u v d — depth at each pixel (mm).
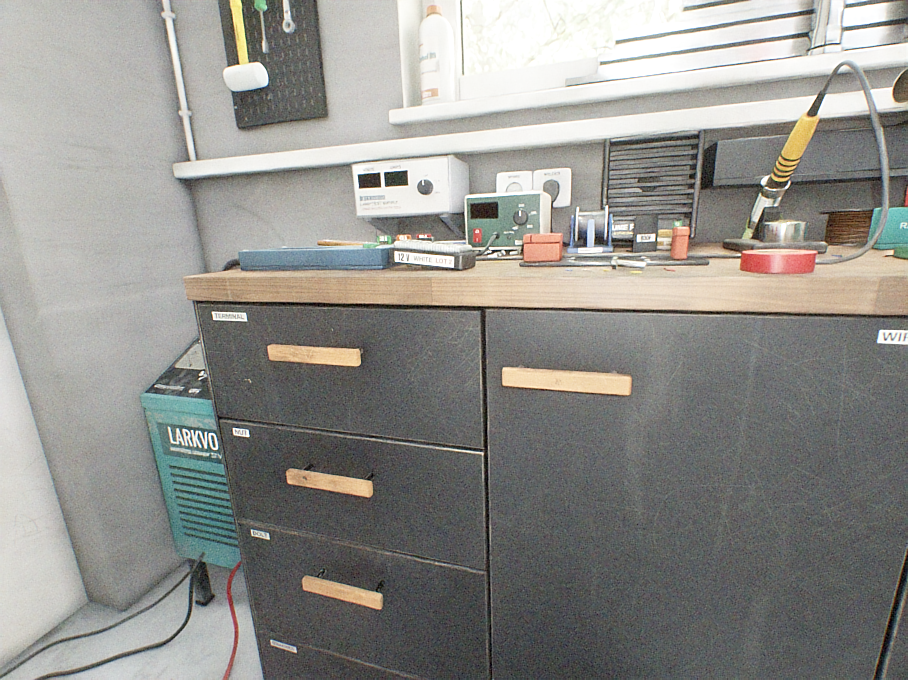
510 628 618
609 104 956
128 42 1155
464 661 660
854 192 866
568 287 463
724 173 810
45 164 993
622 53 968
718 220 948
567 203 991
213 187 1328
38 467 1120
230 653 1077
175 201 1302
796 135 576
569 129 942
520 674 633
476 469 570
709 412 465
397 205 989
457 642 655
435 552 625
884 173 452
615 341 476
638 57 962
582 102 963
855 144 743
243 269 686
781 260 415
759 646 512
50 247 1008
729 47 910
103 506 1143
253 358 640
